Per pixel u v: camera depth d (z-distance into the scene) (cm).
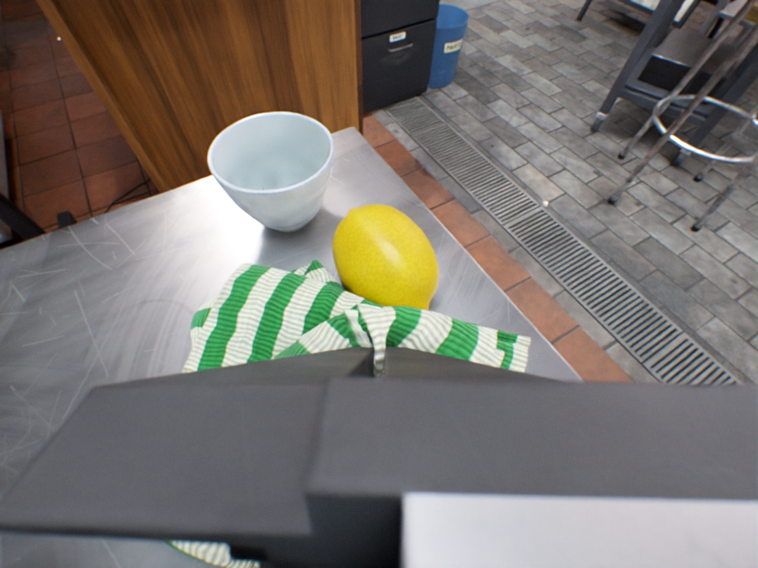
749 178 151.6
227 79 80.8
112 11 63.3
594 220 137.7
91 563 15.6
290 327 18.2
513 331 21.7
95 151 154.9
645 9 198.1
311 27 82.0
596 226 136.1
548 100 180.4
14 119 166.4
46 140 158.4
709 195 145.7
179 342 21.1
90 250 24.5
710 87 105.2
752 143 164.1
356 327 11.6
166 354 20.7
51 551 15.8
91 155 153.5
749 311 117.8
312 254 24.6
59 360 20.4
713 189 147.6
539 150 159.4
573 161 155.9
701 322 115.0
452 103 177.6
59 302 22.4
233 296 19.0
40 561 15.6
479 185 146.9
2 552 15.8
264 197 19.9
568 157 157.3
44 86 180.5
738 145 163.2
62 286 23.0
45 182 144.5
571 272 124.6
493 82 188.5
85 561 15.6
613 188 147.3
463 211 139.3
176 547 13.5
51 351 20.7
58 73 187.1
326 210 26.8
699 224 132.5
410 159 155.0
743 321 115.4
